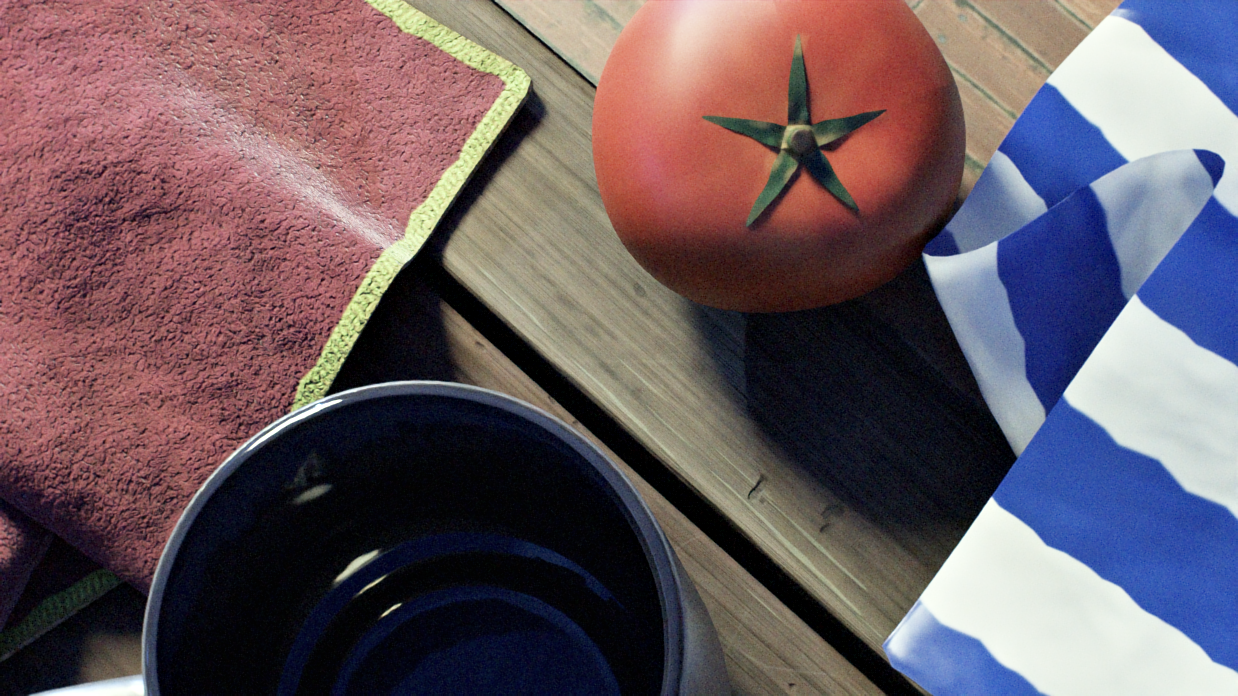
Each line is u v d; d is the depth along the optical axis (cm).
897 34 43.2
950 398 46.7
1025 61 48.4
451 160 48.2
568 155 48.4
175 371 45.9
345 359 45.9
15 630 45.8
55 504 44.7
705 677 38.4
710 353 47.2
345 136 48.3
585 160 48.4
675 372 47.1
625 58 43.6
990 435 46.5
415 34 49.0
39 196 45.6
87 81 46.1
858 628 45.6
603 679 45.0
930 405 46.7
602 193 44.6
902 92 43.0
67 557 46.1
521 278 47.7
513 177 48.3
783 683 45.4
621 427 47.0
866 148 42.8
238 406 46.0
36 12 46.4
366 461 40.9
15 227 45.5
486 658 45.2
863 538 46.0
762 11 42.6
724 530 47.3
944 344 46.9
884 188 42.9
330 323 45.7
